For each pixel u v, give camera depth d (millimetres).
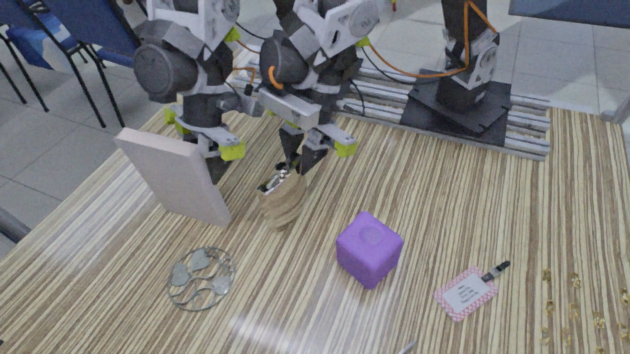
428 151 713
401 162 698
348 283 544
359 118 779
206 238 608
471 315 505
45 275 579
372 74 850
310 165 542
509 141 678
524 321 496
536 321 496
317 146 519
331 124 527
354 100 782
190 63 412
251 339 499
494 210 616
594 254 555
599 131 725
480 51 614
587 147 699
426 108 743
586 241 570
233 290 546
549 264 548
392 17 2709
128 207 660
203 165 509
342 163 704
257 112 524
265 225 619
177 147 486
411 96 759
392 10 2781
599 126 734
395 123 754
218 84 476
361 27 430
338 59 456
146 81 401
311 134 520
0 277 581
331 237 597
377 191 655
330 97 490
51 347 506
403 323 502
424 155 707
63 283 568
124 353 495
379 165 696
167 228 625
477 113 712
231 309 527
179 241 607
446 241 582
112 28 1346
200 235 613
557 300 513
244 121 801
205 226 624
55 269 585
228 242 601
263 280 554
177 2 423
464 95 681
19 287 568
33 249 612
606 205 612
